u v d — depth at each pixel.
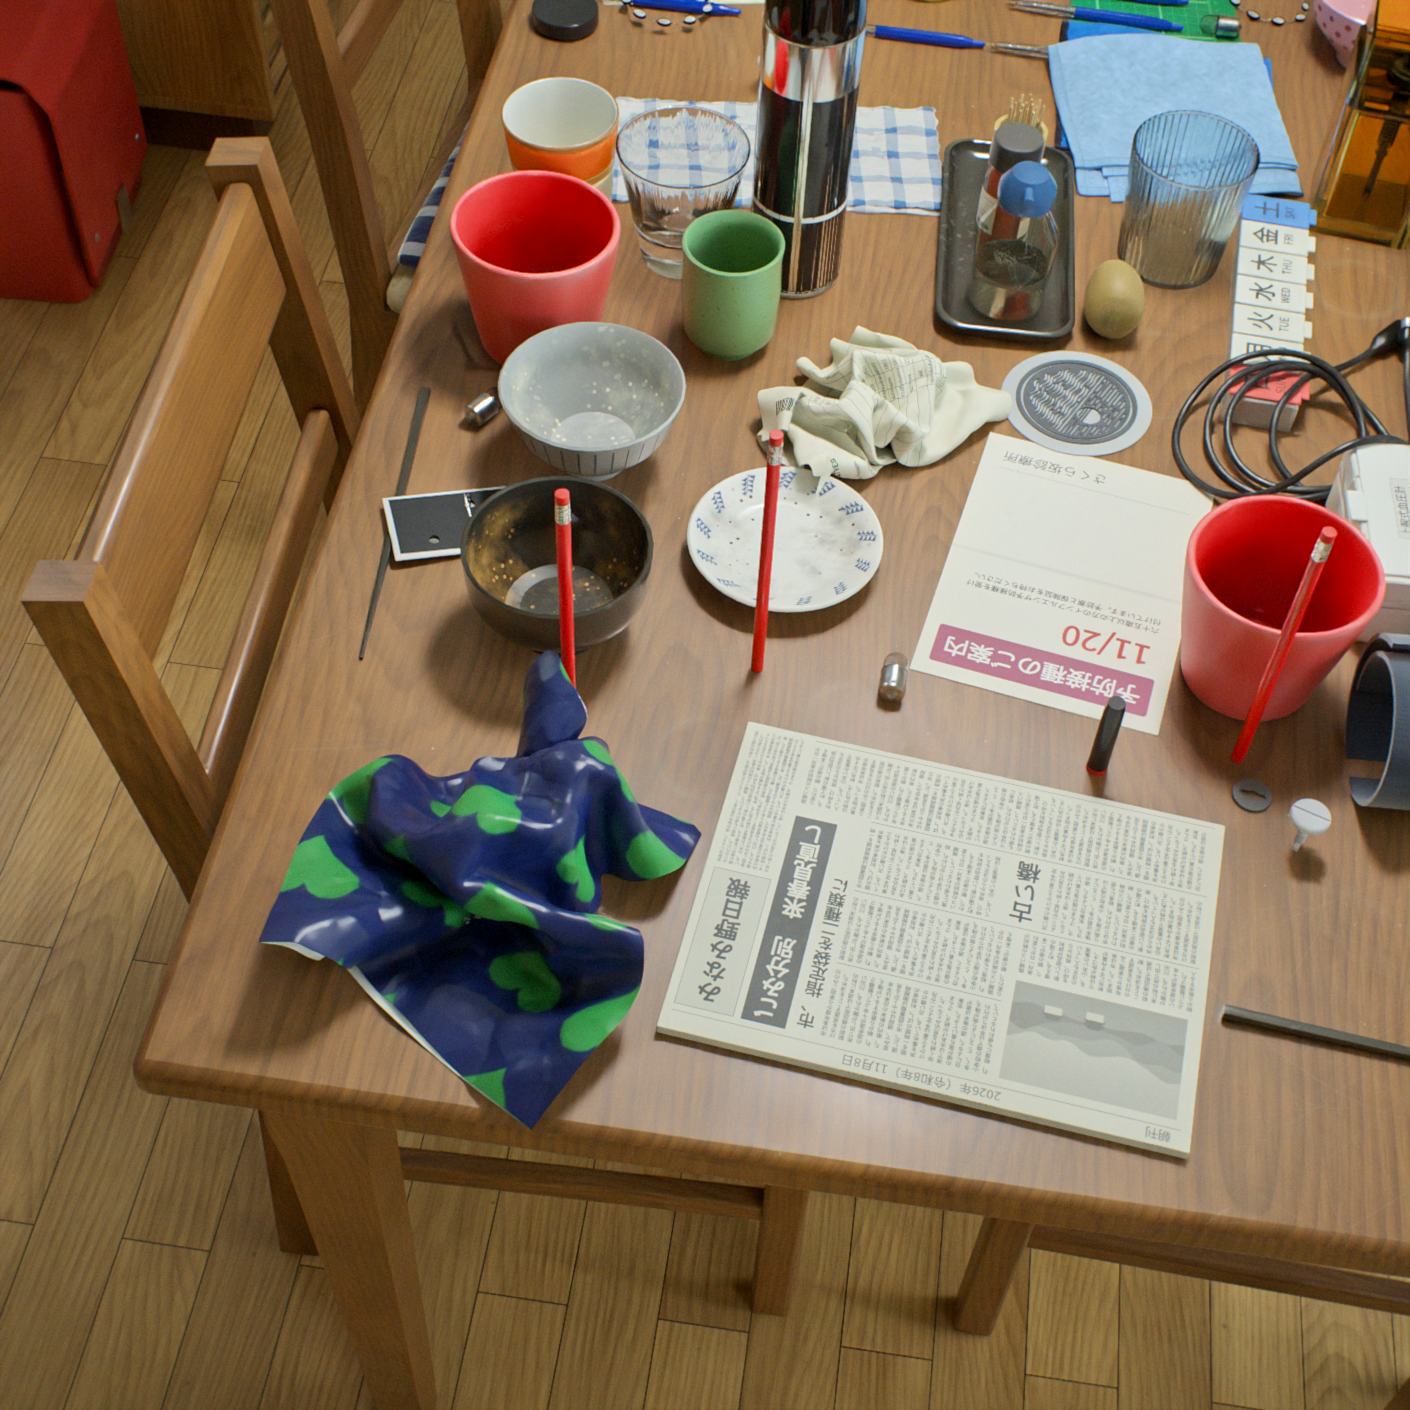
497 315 1.268
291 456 2.236
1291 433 1.306
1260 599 1.185
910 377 1.266
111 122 2.344
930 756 1.134
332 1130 1.116
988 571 1.221
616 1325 1.639
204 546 2.148
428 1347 1.504
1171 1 1.595
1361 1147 0.994
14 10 2.190
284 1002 1.022
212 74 2.433
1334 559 1.139
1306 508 1.133
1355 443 1.211
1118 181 1.453
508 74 1.518
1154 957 1.049
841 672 1.169
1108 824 1.100
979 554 1.230
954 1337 1.642
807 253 1.339
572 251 1.325
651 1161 0.993
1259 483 1.268
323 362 1.356
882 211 1.431
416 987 1.021
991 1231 1.485
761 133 1.284
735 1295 1.658
